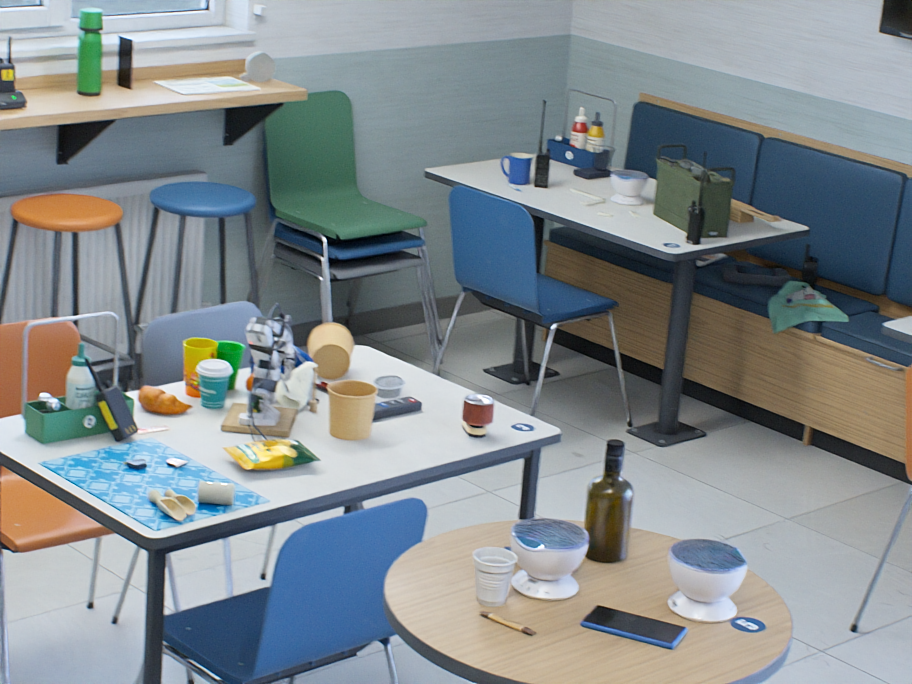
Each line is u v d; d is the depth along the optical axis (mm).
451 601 3411
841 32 7485
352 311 7949
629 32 8227
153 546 4336
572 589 3462
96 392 4920
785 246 7716
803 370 7269
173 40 7156
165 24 7293
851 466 7180
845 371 7136
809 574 6289
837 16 7488
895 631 5957
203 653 4511
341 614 4463
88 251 7066
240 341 5649
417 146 8064
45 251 6952
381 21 7775
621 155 8355
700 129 7965
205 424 4969
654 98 8166
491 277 7089
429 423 5092
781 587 6184
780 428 7436
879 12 7354
